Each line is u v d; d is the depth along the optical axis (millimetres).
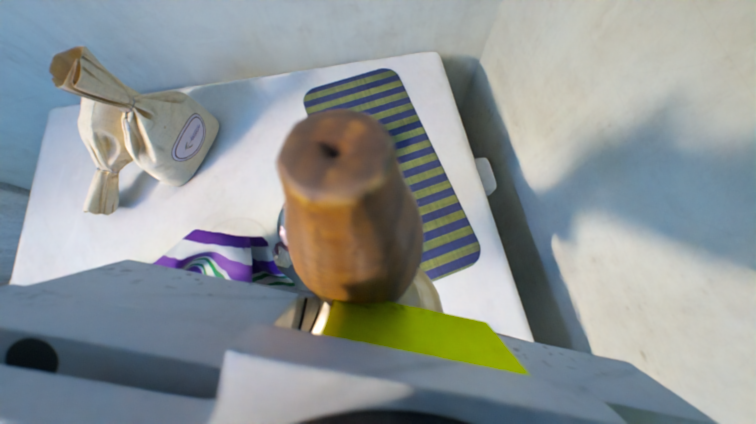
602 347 320
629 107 235
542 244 400
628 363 73
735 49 165
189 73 394
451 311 277
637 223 248
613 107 250
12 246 819
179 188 316
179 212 307
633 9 217
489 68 455
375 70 371
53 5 289
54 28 309
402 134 340
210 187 317
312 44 390
